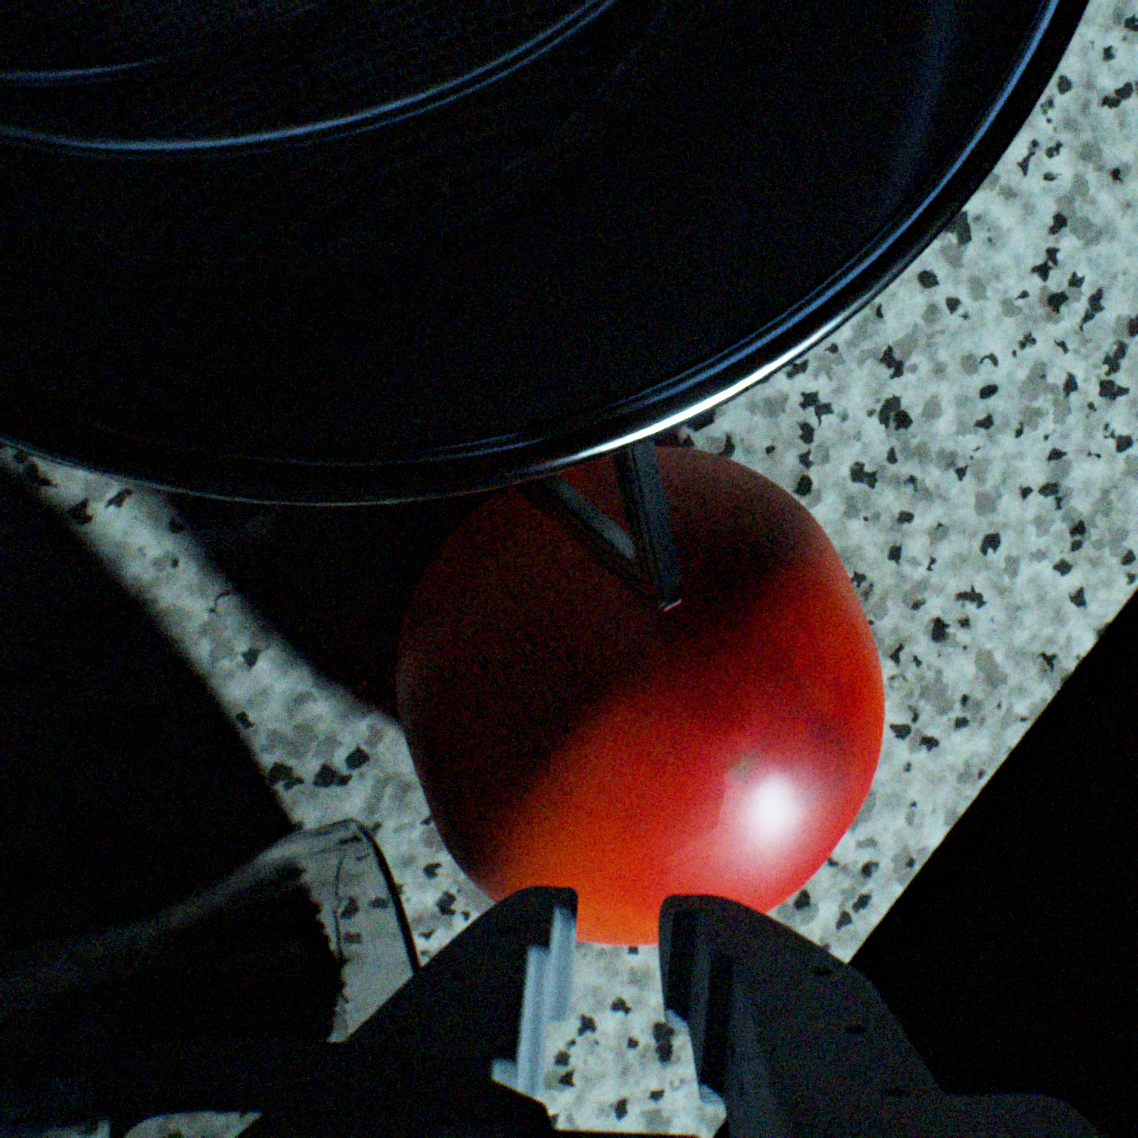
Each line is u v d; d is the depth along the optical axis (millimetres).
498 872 254
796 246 165
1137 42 311
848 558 307
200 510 273
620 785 245
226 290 197
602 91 218
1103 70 310
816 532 268
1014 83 161
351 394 162
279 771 282
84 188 217
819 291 158
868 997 193
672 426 155
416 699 257
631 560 202
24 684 268
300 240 212
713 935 203
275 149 175
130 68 229
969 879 1445
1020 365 313
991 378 311
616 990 305
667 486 260
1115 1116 1522
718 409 296
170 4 239
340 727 284
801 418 301
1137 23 311
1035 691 322
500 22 235
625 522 254
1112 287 316
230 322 184
